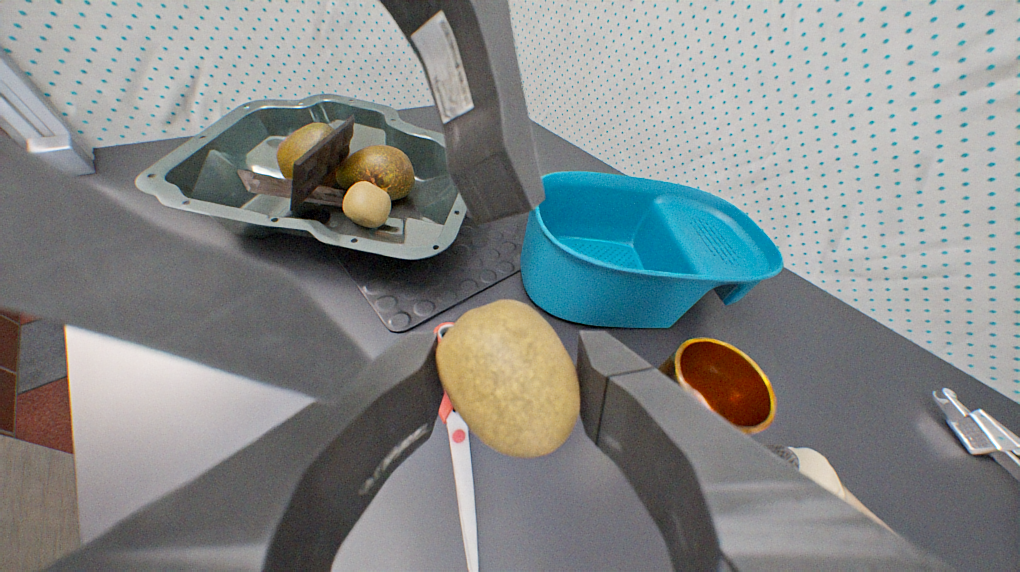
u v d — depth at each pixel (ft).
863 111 1.261
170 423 0.805
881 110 1.226
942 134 1.148
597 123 2.140
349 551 0.697
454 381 0.273
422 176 1.593
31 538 2.089
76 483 0.704
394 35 1.998
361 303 1.134
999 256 1.173
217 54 1.559
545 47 2.177
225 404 0.853
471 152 0.307
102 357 0.885
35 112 1.255
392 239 1.205
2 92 1.199
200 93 1.602
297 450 0.193
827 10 1.217
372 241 1.071
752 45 1.413
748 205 1.697
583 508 0.818
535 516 0.791
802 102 1.376
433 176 1.582
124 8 1.313
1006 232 1.139
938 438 1.124
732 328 1.332
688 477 0.191
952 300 1.307
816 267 1.596
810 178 1.465
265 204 1.364
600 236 1.554
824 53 1.269
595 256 1.475
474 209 0.347
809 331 1.391
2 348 3.072
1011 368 1.270
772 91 1.431
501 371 0.256
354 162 1.290
